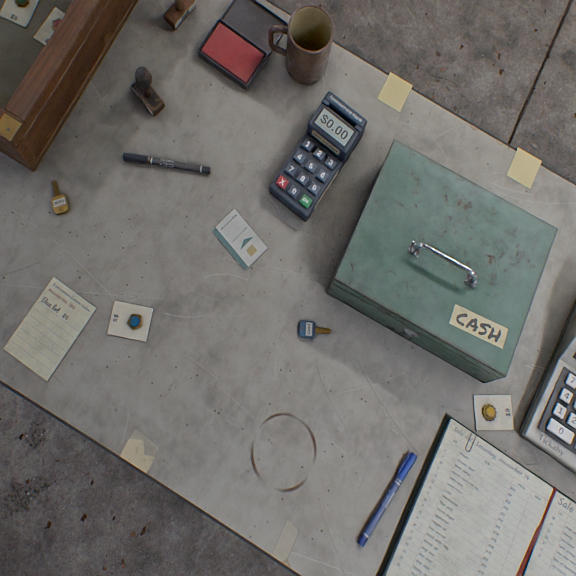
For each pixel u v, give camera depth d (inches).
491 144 43.35
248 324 39.01
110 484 63.63
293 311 39.45
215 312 39.00
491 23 80.07
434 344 37.56
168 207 40.31
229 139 41.77
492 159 43.10
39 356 37.42
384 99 43.43
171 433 37.12
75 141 40.78
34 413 64.57
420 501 36.91
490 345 36.33
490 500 37.28
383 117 43.13
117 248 39.40
